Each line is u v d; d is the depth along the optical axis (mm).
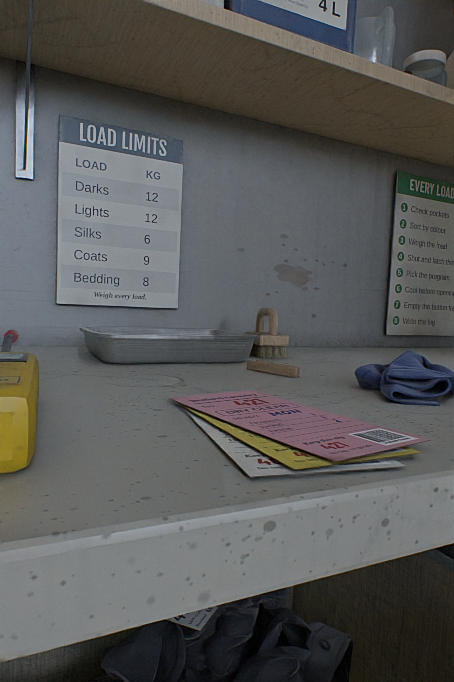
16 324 669
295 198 852
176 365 531
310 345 897
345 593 715
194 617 465
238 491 174
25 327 675
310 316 891
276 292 853
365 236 931
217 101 734
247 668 438
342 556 180
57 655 667
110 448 219
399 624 616
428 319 1012
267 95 706
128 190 709
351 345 941
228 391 381
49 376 416
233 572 159
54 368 466
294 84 668
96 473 186
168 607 150
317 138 861
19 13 530
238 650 471
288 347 858
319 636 531
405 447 230
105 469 191
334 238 898
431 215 987
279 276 853
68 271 682
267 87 681
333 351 814
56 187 676
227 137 784
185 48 587
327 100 714
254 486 180
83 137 674
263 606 518
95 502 159
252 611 487
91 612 139
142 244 726
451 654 544
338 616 729
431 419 310
